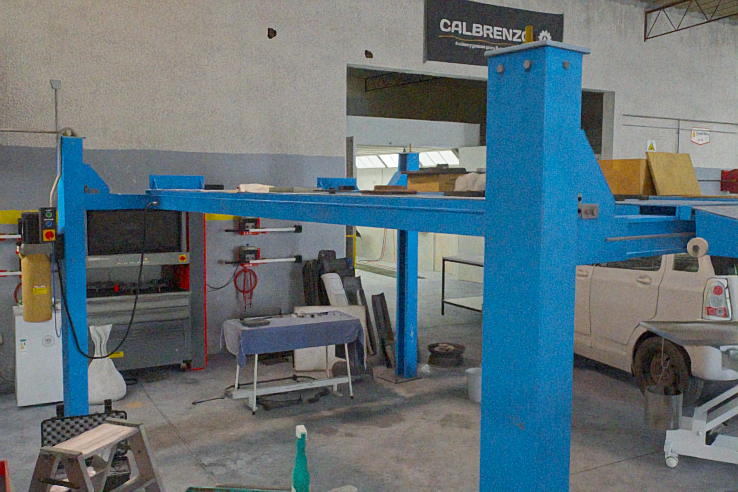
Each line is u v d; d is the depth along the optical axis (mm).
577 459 4845
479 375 6324
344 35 8267
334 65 8231
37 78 6708
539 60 1524
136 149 7202
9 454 4850
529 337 1577
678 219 1942
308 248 8236
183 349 6915
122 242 6701
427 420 5624
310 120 8131
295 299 8201
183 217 6911
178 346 6888
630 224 1814
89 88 6940
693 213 1935
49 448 2942
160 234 6871
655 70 10941
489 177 1654
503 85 1608
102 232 6605
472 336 8779
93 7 6905
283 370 7100
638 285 6163
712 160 11787
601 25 10303
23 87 6655
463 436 5271
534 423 1576
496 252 1646
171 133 7364
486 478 1702
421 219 2780
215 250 7687
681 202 2108
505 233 1622
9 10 6552
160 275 7329
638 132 10853
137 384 6563
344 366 6701
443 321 9734
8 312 6729
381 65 8540
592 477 4546
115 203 5010
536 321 1560
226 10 7556
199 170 7537
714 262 5547
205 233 7022
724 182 11879
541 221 1539
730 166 12038
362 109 16775
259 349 5715
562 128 1560
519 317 1598
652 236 1834
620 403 6107
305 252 8221
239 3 7621
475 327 9339
